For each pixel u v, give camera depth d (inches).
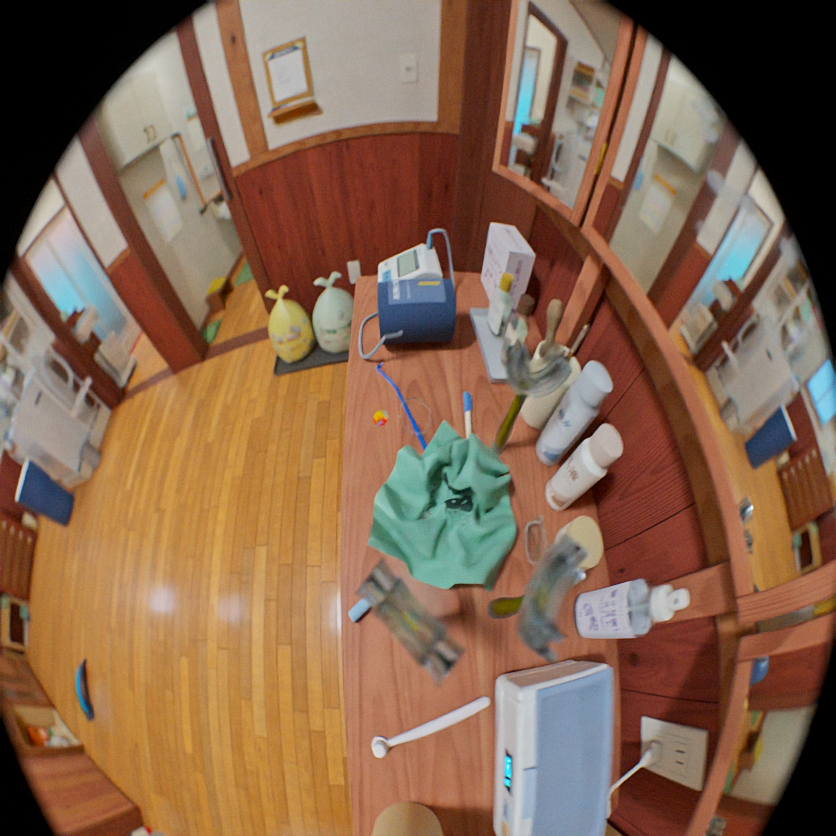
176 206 38.97
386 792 10.05
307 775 32.53
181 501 47.49
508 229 16.32
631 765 8.83
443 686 11.74
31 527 40.66
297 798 31.00
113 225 19.21
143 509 47.09
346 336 52.82
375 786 10.15
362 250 46.83
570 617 12.46
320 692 37.11
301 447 50.45
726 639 4.62
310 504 46.77
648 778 7.22
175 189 35.80
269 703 36.11
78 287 37.60
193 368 60.92
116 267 26.78
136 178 20.63
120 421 57.85
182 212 42.32
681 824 3.83
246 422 53.04
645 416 9.91
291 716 35.66
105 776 22.68
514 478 14.98
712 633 5.59
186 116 24.66
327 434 51.25
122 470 51.22
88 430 52.07
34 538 41.13
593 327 12.94
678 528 8.12
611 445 9.31
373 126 25.96
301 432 51.54
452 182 35.41
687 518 7.56
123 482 49.89
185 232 46.55
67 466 42.17
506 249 15.19
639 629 8.41
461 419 16.22
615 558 12.98
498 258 16.82
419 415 16.34
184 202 41.54
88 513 47.10
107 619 37.71
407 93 21.66
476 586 13.19
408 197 38.01
